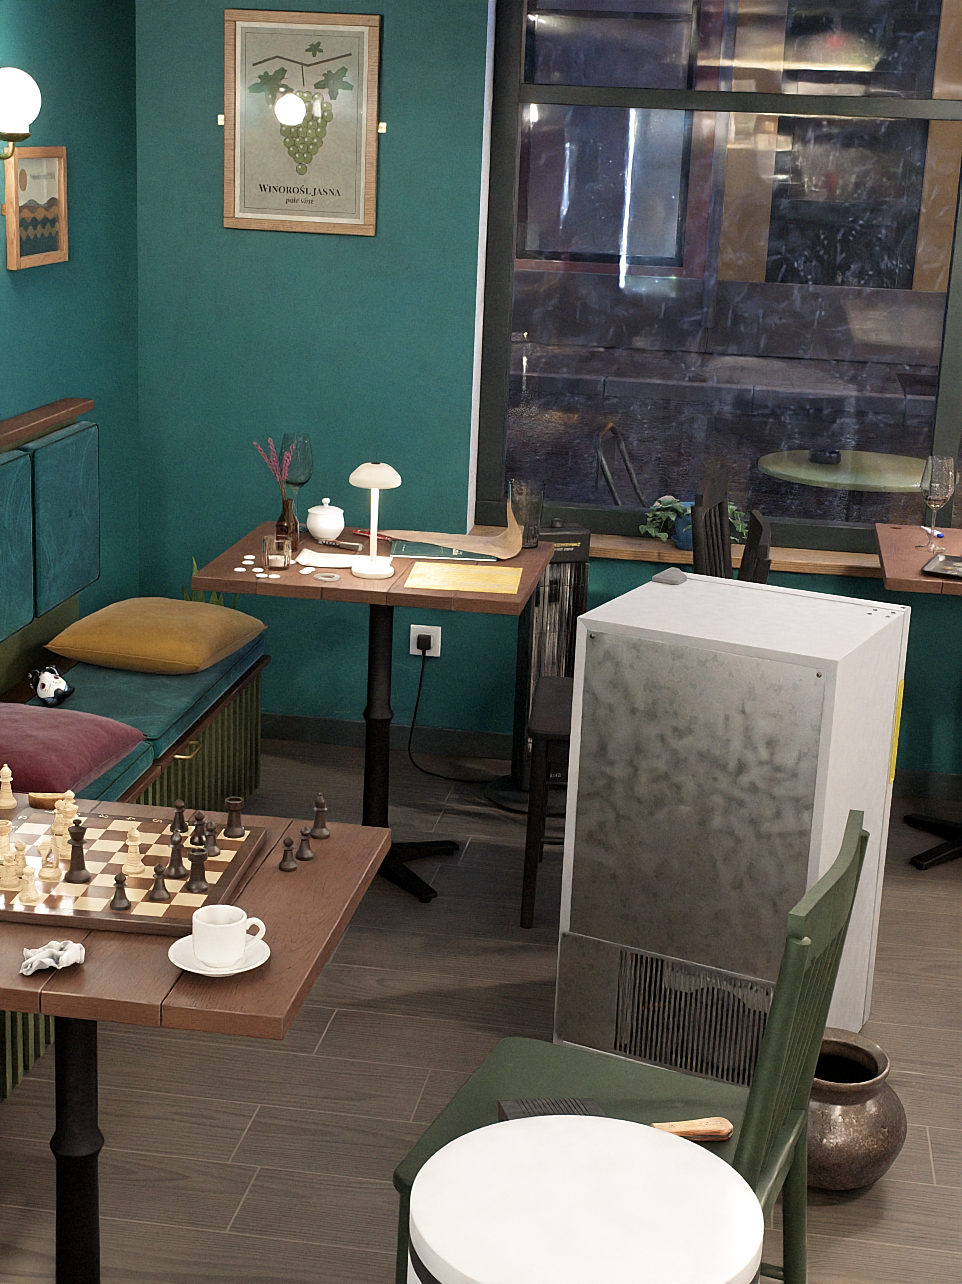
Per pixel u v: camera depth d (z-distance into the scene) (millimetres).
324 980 3944
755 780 3362
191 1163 3250
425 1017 3803
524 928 4237
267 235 5073
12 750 3503
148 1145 3300
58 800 2593
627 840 3503
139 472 5290
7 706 3713
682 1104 2582
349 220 5021
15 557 4218
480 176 4950
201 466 5259
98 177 4806
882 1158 3180
